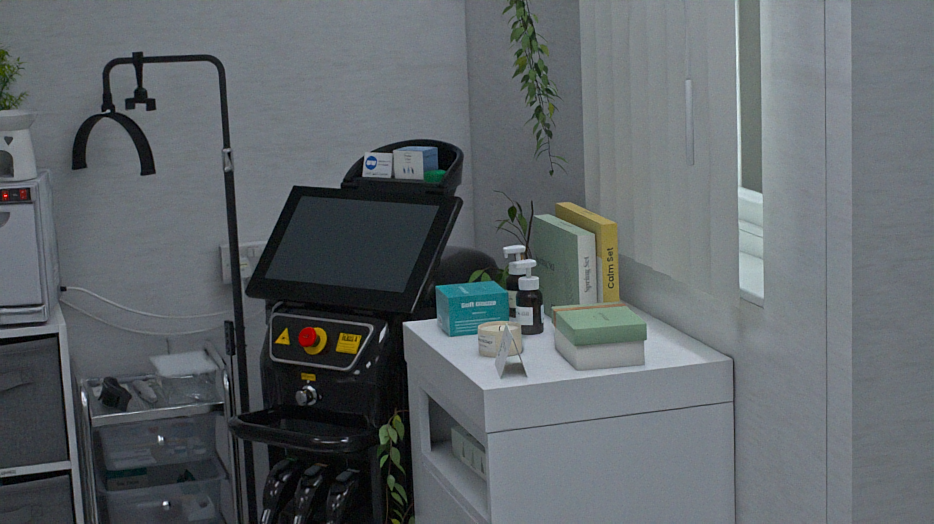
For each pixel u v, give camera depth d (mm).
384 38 4104
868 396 2495
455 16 4143
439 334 3115
